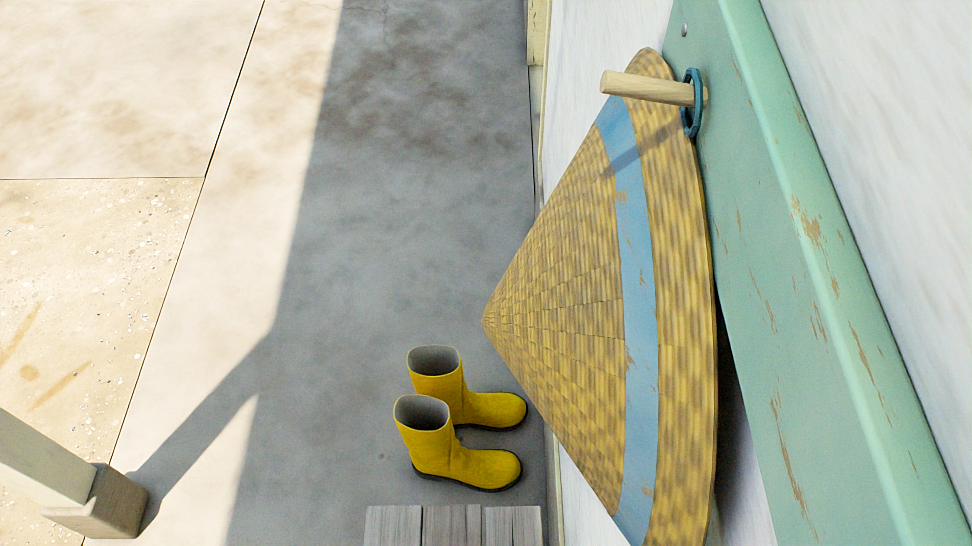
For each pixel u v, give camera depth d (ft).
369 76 8.842
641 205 1.253
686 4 1.246
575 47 3.566
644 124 1.324
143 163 8.005
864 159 0.763
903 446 0.635
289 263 7.091
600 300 1.329
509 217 7.386
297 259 7.119
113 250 7.249
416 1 9.804
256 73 8.933
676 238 1.157
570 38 3.805
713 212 1.100
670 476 1.219
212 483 5.748
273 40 9.343
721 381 1.262
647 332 1.209
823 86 0.857
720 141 1.062
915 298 0.671
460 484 5.641
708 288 1.088
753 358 0.932
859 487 0.659
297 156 8.012
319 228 7.359
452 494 5.645
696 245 1.115
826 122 0.850
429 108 8.450
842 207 0.812
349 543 5.437
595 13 2.832
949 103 0.618
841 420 0.693
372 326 6.618
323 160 7.963
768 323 0.879
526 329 1.571
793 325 0.804
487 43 9.189
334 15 9.651
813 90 0.884
